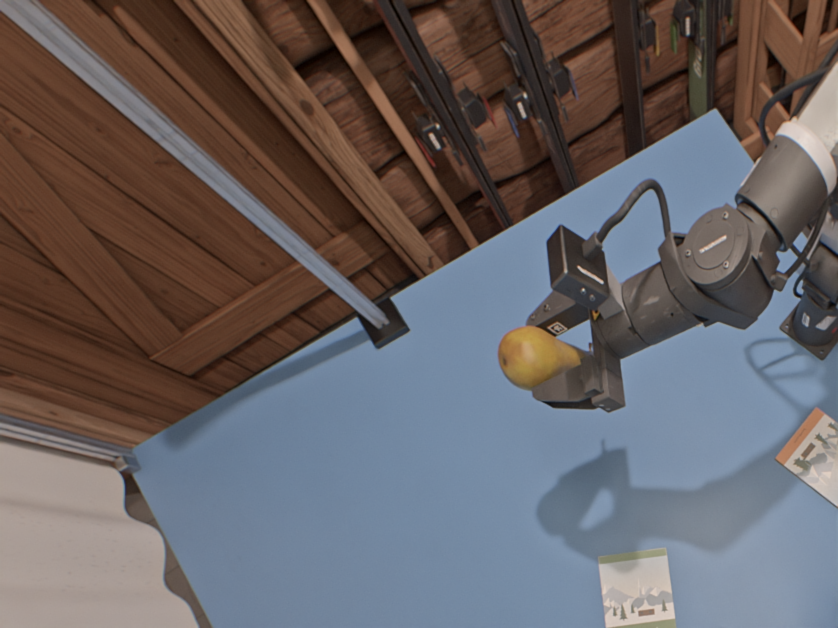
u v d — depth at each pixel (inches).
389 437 28.09
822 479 27.40
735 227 13.42
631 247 29.03
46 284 45.27
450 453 27.97
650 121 60.23
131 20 35.71
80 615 22.37
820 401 28.07
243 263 53.12
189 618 26.97
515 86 41.92
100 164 40.86
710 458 27.82
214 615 27.24
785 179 13.00
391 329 28.19
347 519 27.67
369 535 27.58
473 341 28.58
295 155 47.85
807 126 13.02
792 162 12.85
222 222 48.99
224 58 39.87
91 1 34.09
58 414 48.24
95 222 43.66
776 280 14.89
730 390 28.17
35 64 34.93
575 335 28.56
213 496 27.86
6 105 35.69
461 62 44.32
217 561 27.52
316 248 56.11
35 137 37.70
